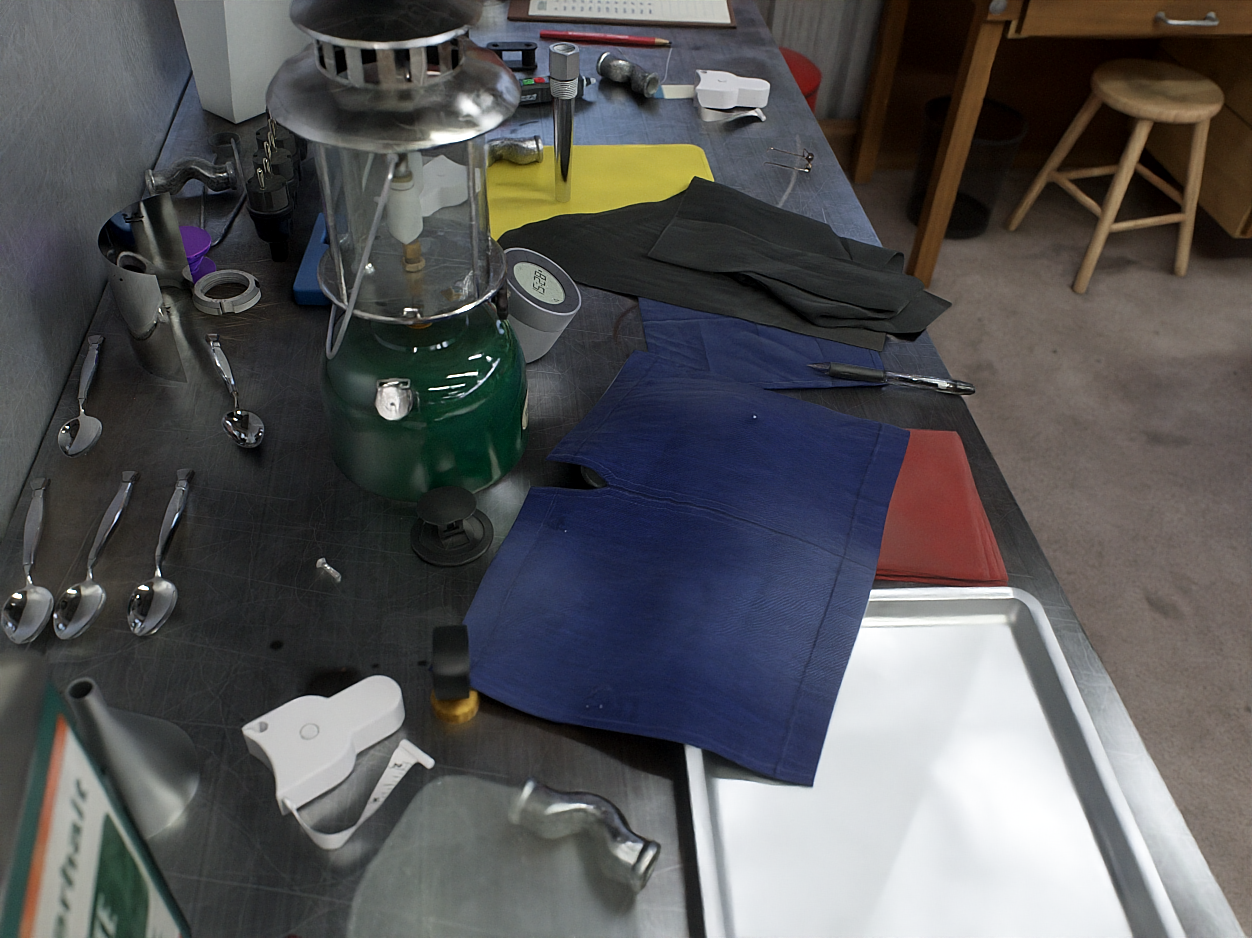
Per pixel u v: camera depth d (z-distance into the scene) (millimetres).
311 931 578
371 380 757
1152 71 2589
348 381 765
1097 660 732
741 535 763
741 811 635
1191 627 1927
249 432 856
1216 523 2121
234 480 821
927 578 777
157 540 774
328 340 781
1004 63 2916
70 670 691
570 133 1080
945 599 738
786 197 1168
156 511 794
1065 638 745
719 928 566
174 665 697
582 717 669
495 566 756
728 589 730
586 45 1438
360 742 650
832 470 837
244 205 1108
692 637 701
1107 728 693
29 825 369
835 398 923
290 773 617
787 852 618
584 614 724
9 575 745
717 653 696
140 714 631
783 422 848
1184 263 2744
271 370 918
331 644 714
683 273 1047
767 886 603
